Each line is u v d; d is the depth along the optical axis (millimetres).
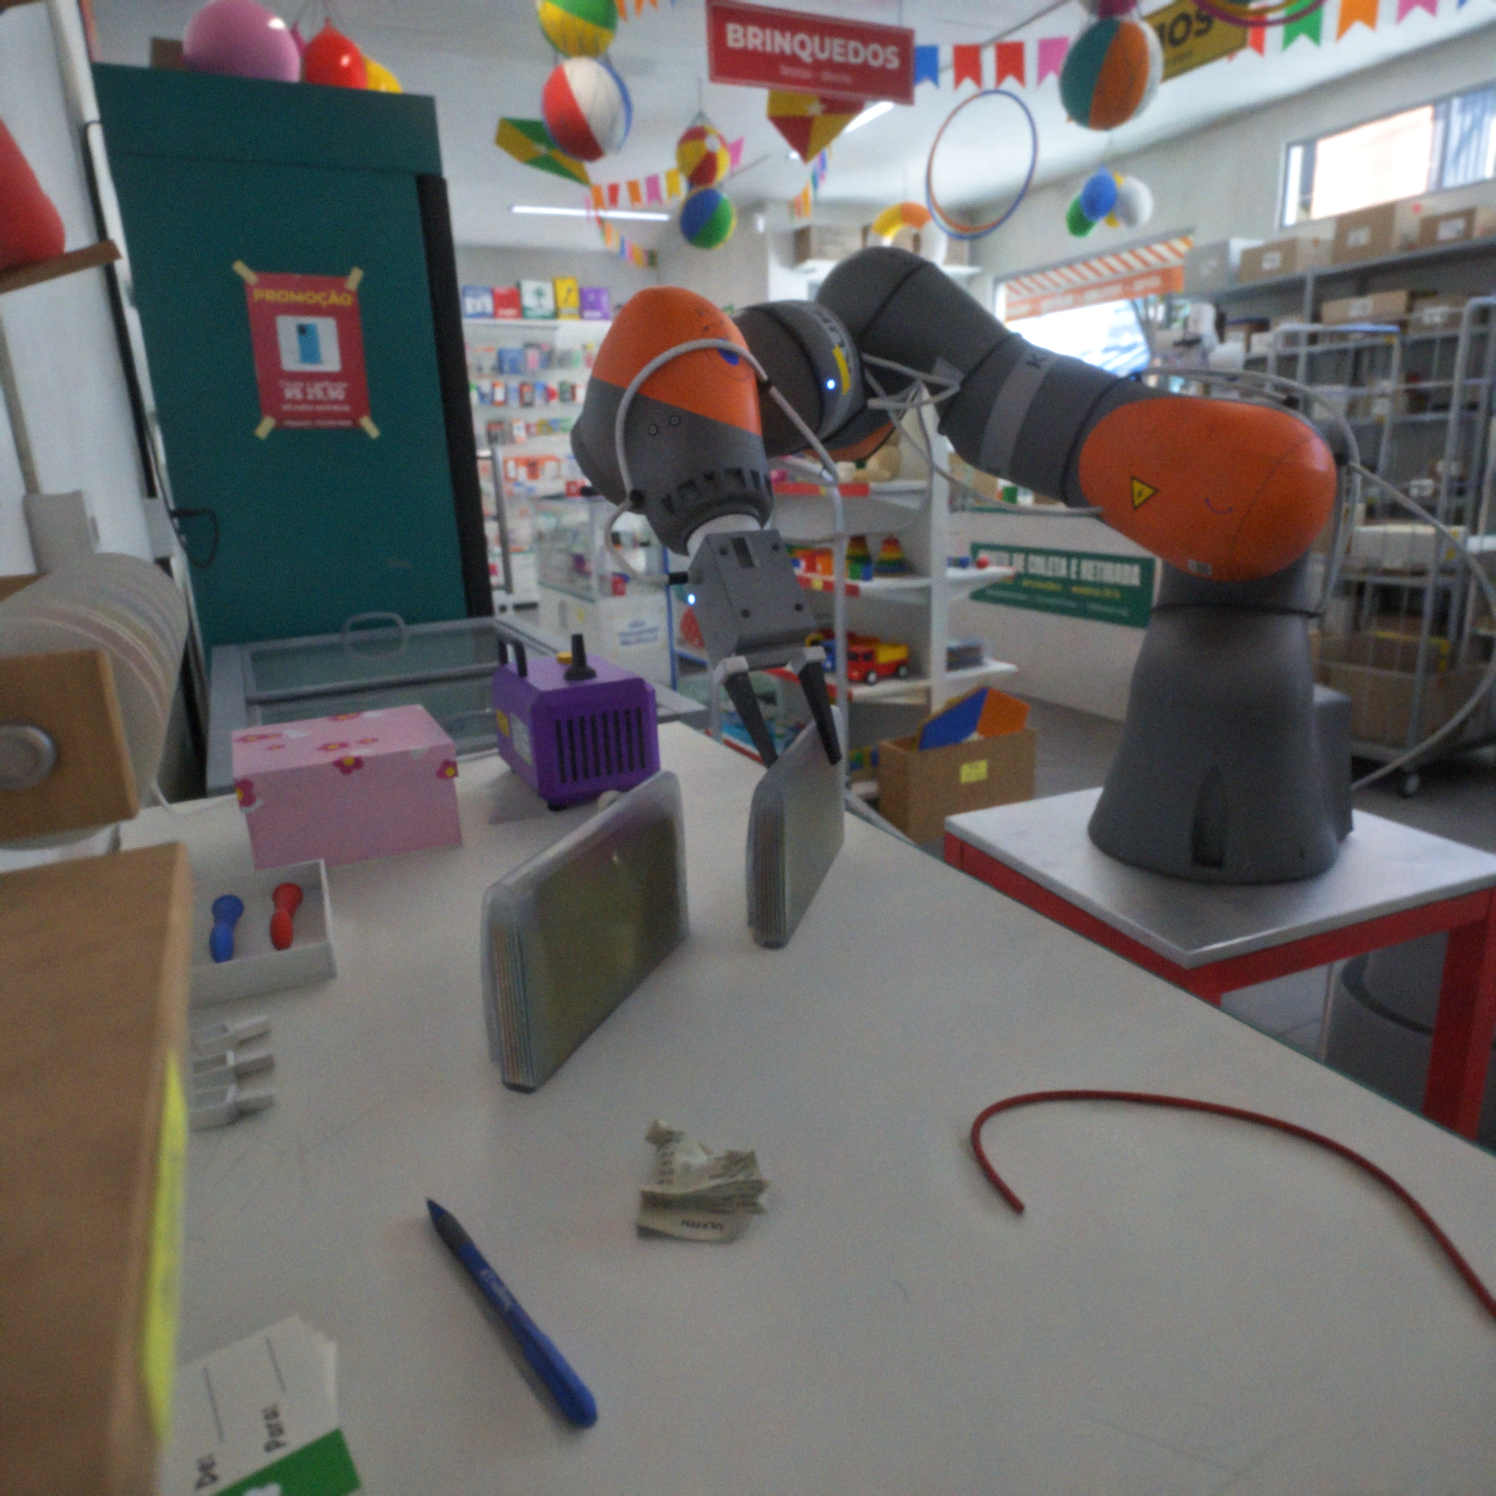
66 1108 195
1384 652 3497
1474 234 4589
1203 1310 382
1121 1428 338
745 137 5761
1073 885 1001
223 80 1966
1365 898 945
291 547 2195
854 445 1107
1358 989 1919
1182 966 869
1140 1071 527
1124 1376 357
